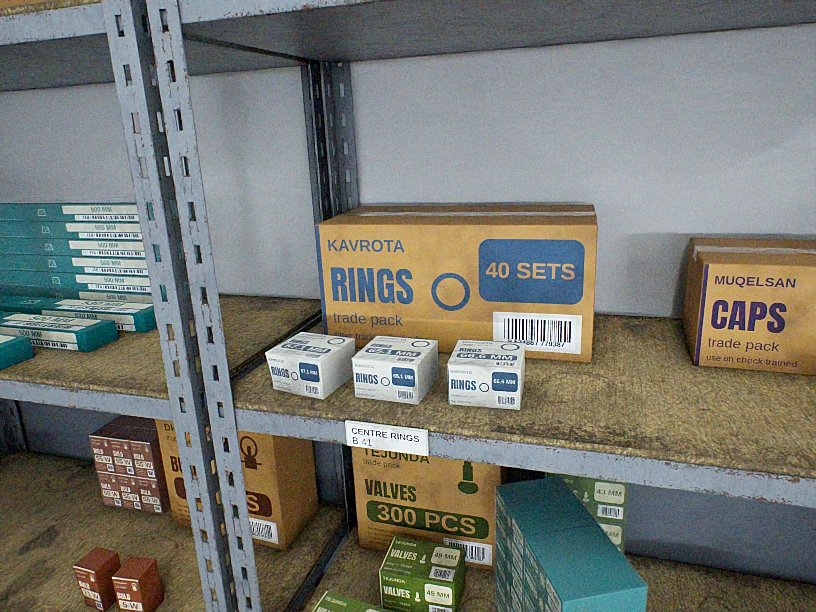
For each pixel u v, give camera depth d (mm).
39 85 1173
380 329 870
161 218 680
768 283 715
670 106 892
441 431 650
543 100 946
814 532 1004
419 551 1023
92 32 644
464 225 792
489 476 1021
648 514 1089
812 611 959
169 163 683
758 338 735
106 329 952
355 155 1056
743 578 1033
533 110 955
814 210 872
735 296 731
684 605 982
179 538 1203
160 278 705
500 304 806
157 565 1024
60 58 813
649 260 964
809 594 993
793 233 889
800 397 675
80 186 1289
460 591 1004
